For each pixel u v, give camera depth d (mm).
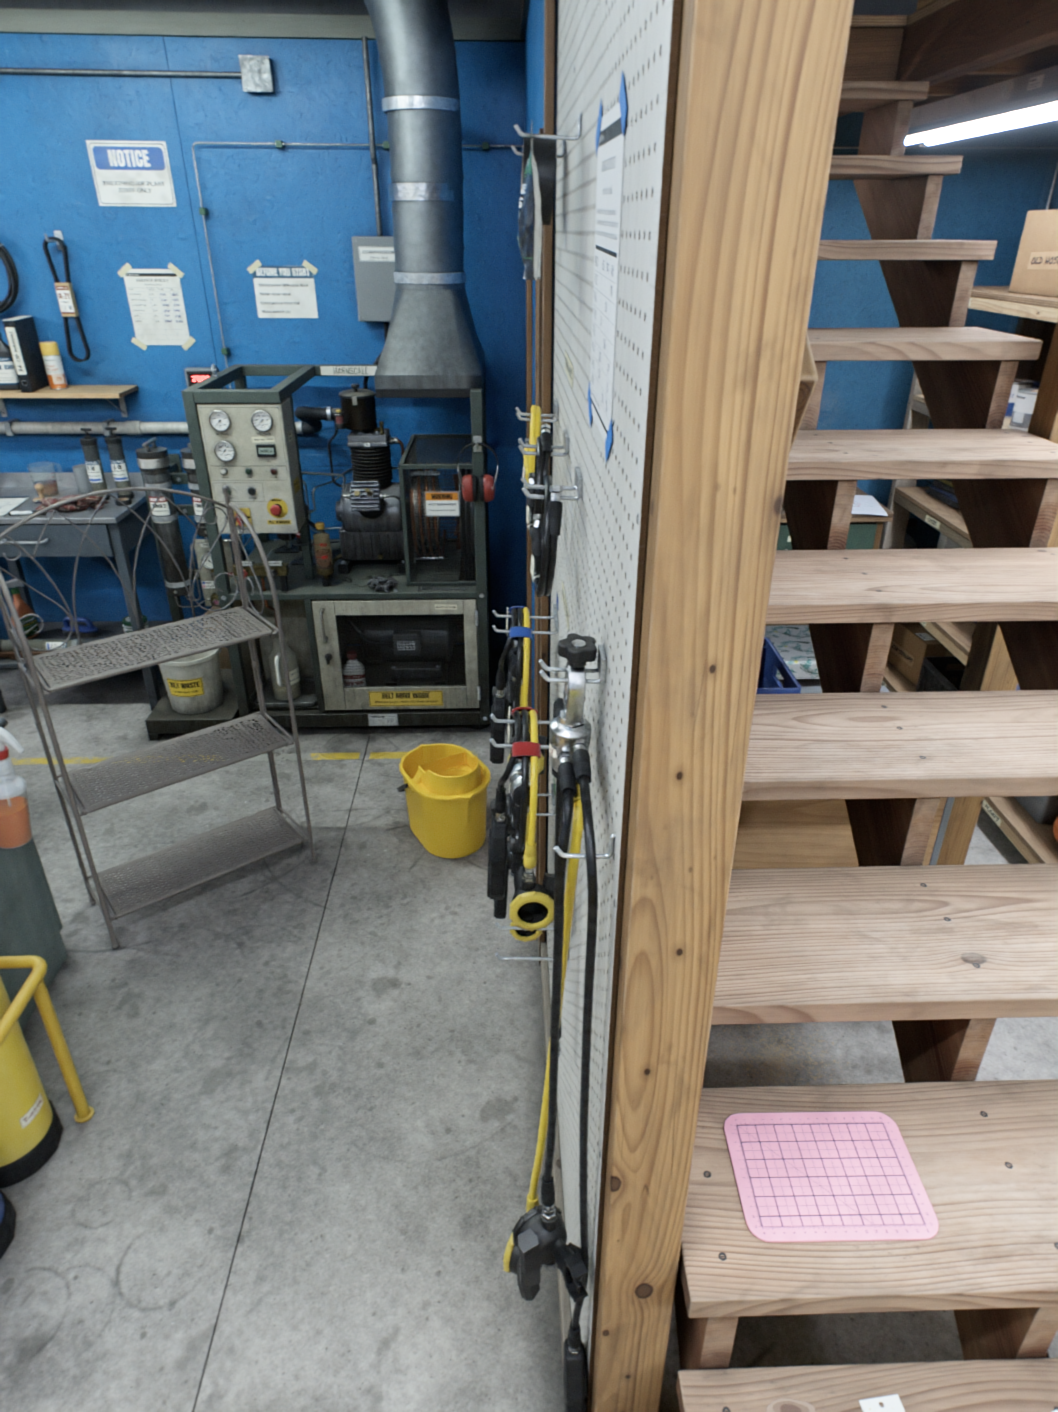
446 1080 2167
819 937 1293
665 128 544
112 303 3554
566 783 898
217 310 3579
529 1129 2050
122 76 3206
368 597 3363
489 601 4069
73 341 3615
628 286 706
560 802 1166
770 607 1496
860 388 3811
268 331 3622
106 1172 1957
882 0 3321
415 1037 2282
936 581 1591
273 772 2962
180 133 3292
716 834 756
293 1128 2051
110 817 3131
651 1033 869
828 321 3678
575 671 898
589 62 986
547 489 1133
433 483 3386
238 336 3627
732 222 536
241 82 3226
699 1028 868
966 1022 1243
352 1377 1610
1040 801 2864
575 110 1174
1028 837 2816
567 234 1343
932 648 3658
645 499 653
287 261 3504
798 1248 1075
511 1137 2032
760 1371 1117
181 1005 2374
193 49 3176
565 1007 1657
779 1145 1192
